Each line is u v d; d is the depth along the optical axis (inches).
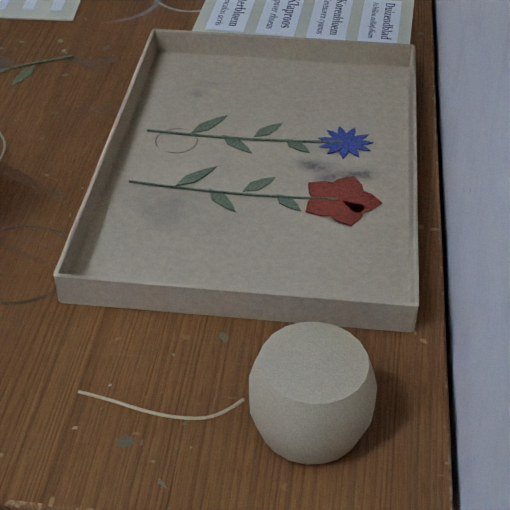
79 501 20.05
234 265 25.35
